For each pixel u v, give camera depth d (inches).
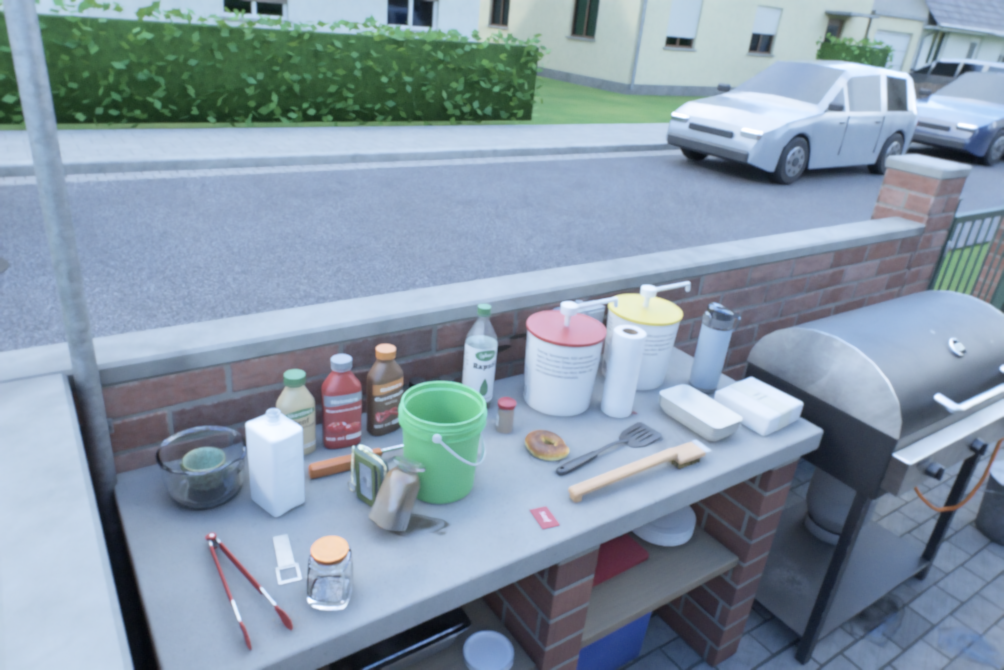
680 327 91.68
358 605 46.47
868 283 116.05
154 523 51.69
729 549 79.29
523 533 54.29
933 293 93.47
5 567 34.23
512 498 58.05
